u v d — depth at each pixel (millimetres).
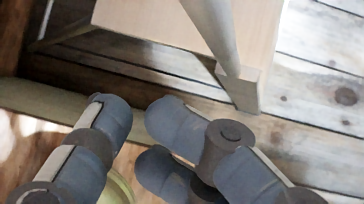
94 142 150
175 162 168
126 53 1420
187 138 150
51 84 1395
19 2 1331
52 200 124
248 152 142
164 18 651
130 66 1423
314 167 1508
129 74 1424
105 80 1415
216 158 145
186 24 655
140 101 1431
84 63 1406
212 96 1457
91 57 1408
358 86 1518
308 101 1497
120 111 166
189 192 160
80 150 143
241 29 665
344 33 1506
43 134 519
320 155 1509
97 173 143
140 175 168
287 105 1489
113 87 1419
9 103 678
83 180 136
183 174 164
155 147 174
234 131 150
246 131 152
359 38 1513
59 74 1397
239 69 589
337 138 1515
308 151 1503
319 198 132
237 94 928
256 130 1479
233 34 326
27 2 1335
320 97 1502
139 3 646
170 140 153
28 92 956
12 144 515
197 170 154
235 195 138
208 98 1487
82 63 1405
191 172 165
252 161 140
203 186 161
